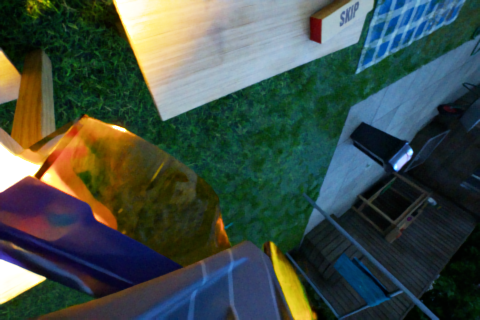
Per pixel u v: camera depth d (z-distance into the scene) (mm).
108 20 622
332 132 1973
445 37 2184
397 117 2882
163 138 977
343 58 1396
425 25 1767
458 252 7728
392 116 2727
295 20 474
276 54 501
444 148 4648
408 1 1423
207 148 1176
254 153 1458
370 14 1275
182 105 441
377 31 1421
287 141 1611
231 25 399
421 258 4229
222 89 474
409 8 1485
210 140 1143
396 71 1991
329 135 1974
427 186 5330
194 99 449
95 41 634
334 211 4178
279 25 458
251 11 404
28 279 247
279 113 1355
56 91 640
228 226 1876
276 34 468
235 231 1997
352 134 2246
